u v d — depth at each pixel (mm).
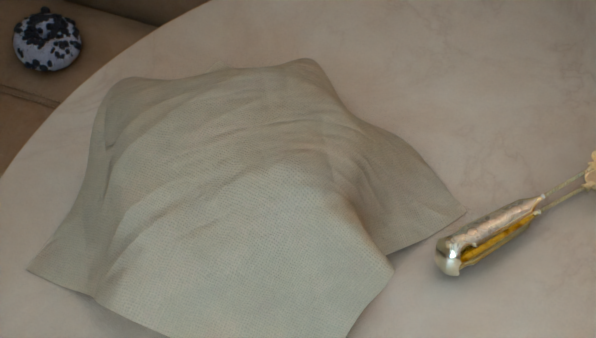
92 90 953
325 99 839
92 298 852
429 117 931
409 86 948
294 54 968
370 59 964
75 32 1332
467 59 962
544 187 894
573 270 856
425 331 832
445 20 984
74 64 1346
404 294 848
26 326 841
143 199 795
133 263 786
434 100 940
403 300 846
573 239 869
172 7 1358
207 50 973
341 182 789
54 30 1331
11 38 1371
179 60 968
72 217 876
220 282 779
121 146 825
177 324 787
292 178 767
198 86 842
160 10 1370
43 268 864
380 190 844
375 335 831
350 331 833
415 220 869
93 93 951
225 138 805
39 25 1341
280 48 972
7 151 1284
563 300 843
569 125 924
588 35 973
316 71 894
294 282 792
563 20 982
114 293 786
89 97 949
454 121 929
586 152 911
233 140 803
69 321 842
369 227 834
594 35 972
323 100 838
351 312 808
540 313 838
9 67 1349
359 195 812
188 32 983
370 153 835
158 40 979
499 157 910
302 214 768
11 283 860
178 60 968
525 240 870
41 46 1317
